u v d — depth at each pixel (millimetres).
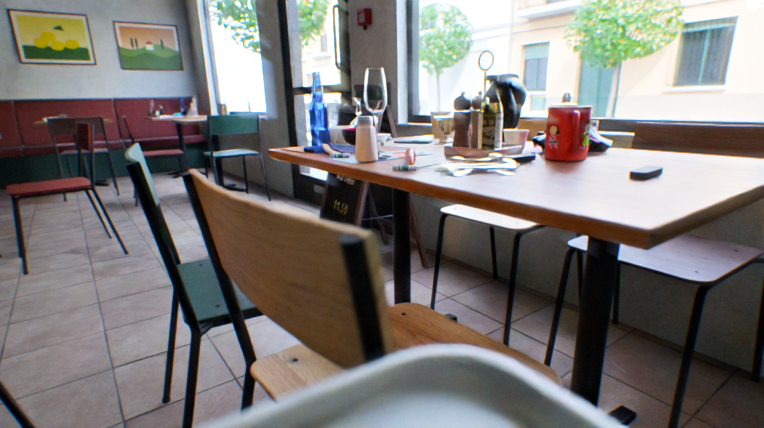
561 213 589
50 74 5368
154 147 5837
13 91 5202
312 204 3919
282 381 718
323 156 1218
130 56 5808
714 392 1349
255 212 444
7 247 2921
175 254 1256
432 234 2637
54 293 2181
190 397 925
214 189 534
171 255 845
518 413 213
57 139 5464
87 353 1645
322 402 209
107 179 5524
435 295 1886
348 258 330
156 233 820
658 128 1458
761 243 1353
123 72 5805
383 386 227
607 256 913
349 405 217
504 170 915
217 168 4513
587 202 628
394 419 211
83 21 5440
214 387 1432
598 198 650
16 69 5175
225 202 510
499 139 1056
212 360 1580
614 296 1706
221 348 1656
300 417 204
